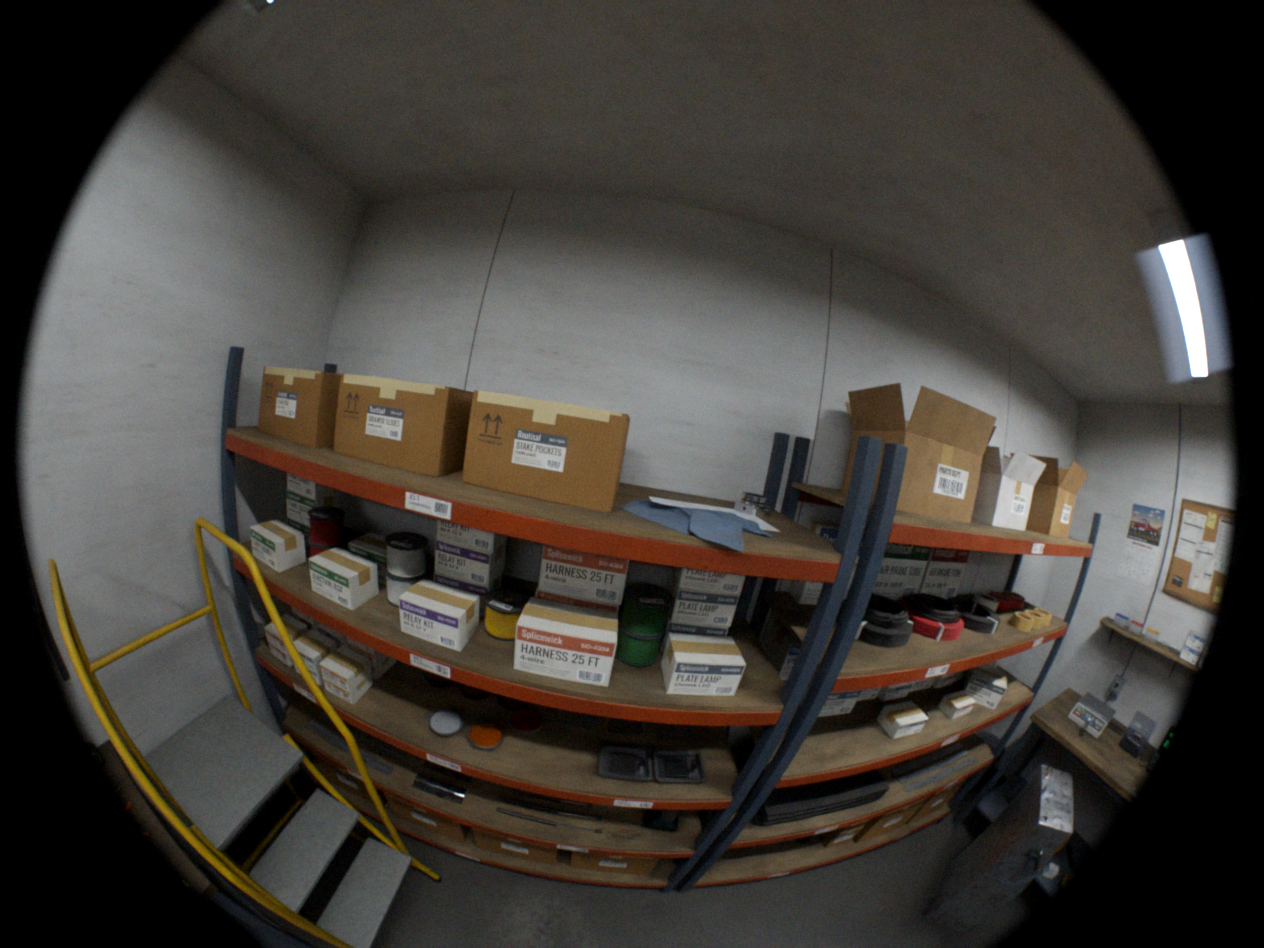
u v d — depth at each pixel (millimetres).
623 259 1058
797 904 607
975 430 678
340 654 788
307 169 641
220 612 607
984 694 790
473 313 1076
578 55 448
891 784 842
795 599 1067
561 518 622
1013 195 372
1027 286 635
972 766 746
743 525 734
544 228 1048
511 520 620
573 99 597
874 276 1045
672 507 805
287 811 513
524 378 1095
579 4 302
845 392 1087
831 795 811
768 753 670
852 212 804
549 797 900
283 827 450
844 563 623
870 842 791
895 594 1037
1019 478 733
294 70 242
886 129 443
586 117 665
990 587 1156
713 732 977
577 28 368
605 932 545
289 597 650
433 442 694
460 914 489
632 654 789
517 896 663
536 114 653
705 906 684
